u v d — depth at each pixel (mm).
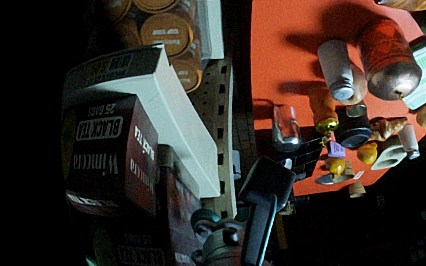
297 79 527
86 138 94
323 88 550
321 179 1222
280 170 139
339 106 667
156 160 171
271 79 501
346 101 519
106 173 98
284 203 132
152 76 128
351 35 461
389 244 5285
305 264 4515
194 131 245
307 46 453
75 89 83
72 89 82
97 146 99
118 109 120
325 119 520
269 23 380
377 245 5185
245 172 3013
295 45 442
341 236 5056
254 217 132
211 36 425
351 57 515
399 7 355
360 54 448
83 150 89
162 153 193
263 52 431
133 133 126
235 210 395
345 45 463
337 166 905
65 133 73
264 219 135
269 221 118
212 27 408
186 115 215
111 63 114
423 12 443
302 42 441
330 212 5223
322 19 408
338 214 5265
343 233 5103
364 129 666
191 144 229
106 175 98
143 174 139
